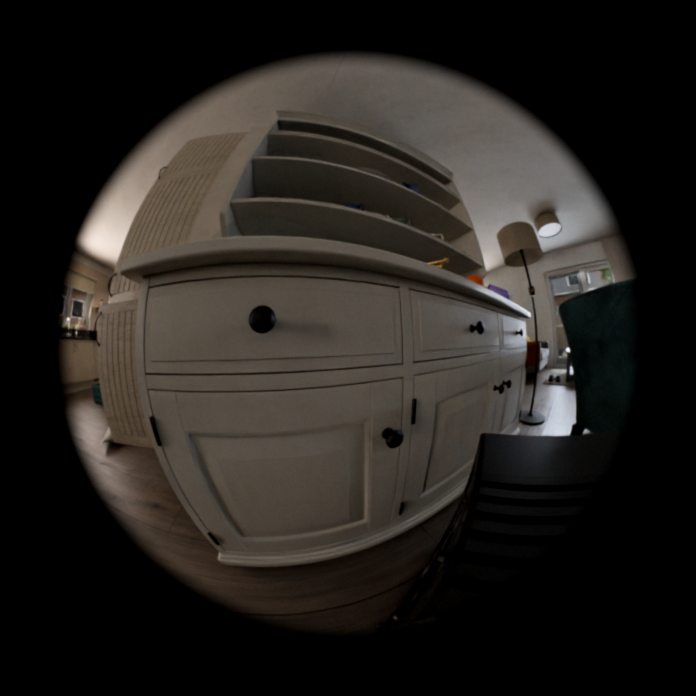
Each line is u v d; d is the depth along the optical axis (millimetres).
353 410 246
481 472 140
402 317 279
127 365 320
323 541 216
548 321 2051
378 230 587
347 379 242
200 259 149
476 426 385
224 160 462
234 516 164
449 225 803
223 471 169
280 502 197
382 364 264
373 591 122
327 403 232
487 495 101
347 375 243
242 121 384
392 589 121
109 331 249
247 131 507
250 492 181
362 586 141
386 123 614
